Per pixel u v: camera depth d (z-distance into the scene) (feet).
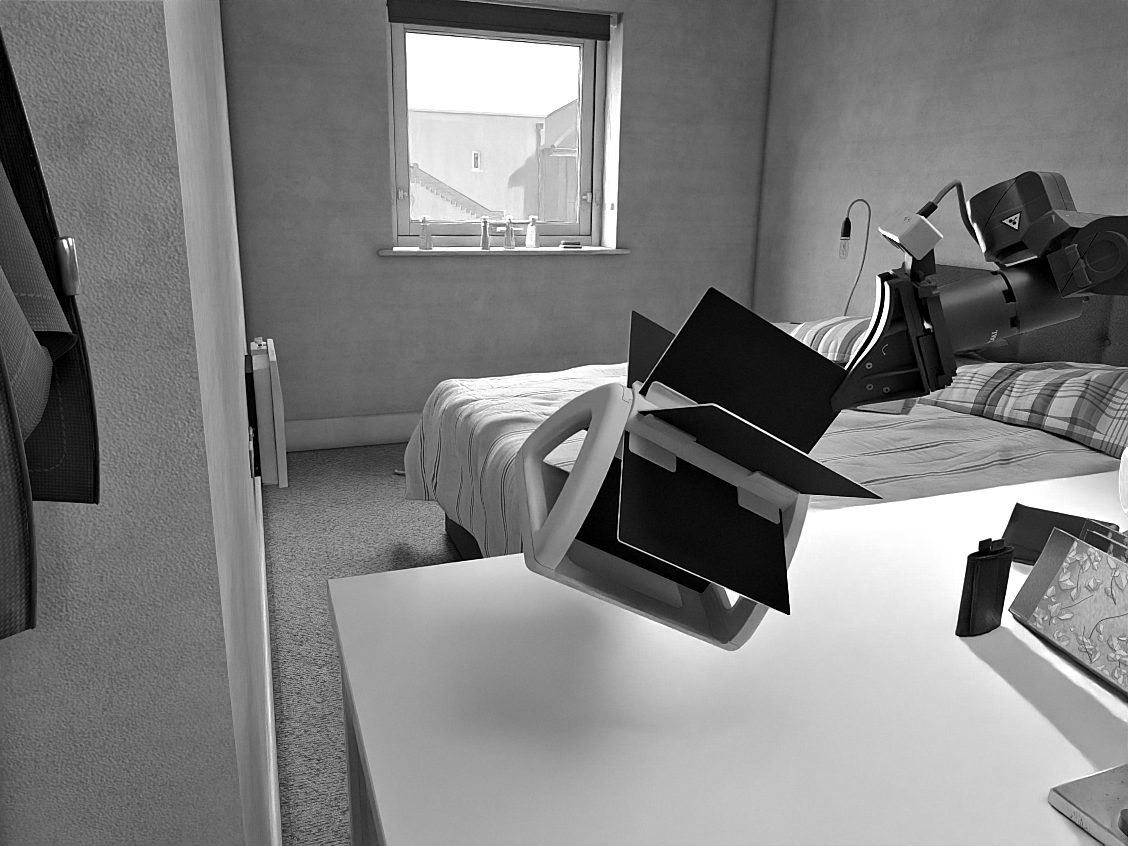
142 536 2.041
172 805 2.243
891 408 8.247
